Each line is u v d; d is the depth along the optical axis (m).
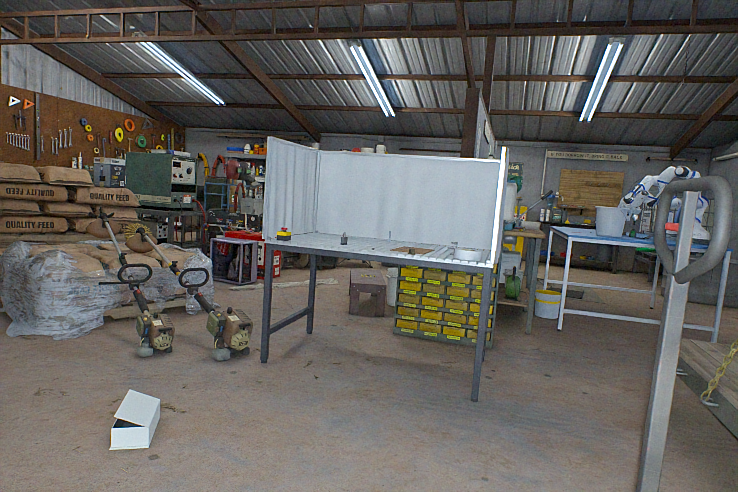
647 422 1.081
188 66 8.844
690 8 5.533
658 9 5.624
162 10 6.752
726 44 6.076
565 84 7.585
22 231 4.346
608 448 2.348
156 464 1.936
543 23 6.144
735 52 6.202
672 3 5.495
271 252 3.047
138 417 2.073
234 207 7.720
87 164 9.452
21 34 8.009
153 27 7.650
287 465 1.998
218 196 8.497
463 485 1.952
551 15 6.004
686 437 2.529
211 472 1.911
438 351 3.647
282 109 10.293
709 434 2.585
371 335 3.930
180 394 2.584
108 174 4.890
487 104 5.626
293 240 3.105
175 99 10.533
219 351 3.109
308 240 3.174
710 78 6.785
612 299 6.384
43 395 2.454
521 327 4.555
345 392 2.771
